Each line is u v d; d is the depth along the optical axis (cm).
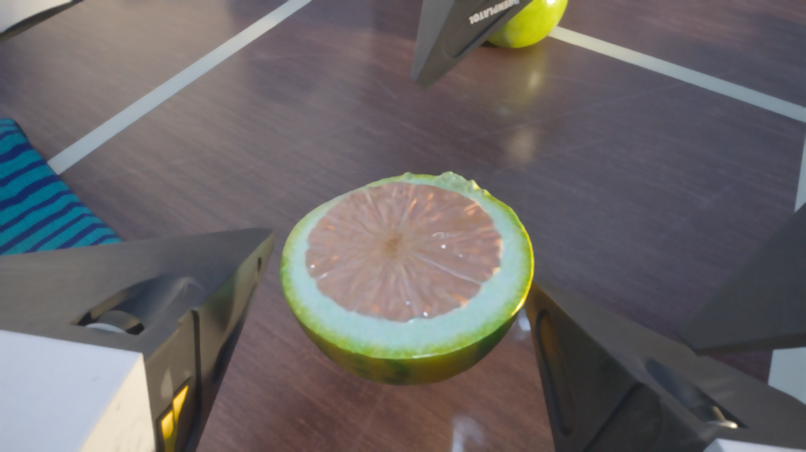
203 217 26.0
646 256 24.1
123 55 35.6
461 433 19.1
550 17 31.8
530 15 31.2
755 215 25.6
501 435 19.0
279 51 35.6
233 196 26.9
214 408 19.8
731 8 38.8
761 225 25.2
